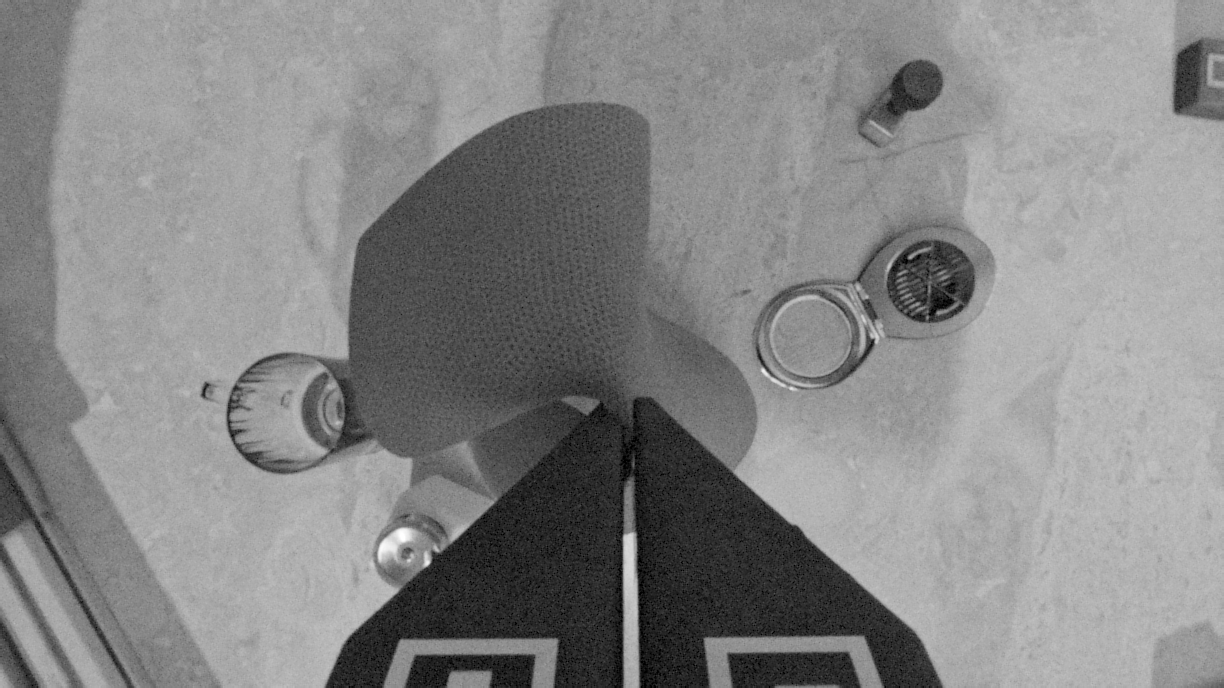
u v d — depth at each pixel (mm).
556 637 86
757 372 591
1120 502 583
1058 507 583
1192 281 597
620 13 615
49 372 591
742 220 601
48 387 590
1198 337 594
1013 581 578
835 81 611
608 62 612
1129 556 580
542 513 111
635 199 177
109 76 610
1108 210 602
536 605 91
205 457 585
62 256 598
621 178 174
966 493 584
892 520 582
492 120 608
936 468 585
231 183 603
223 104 609
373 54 612
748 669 81
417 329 167
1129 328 594
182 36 613
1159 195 603
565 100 609
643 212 180
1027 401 590
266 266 598
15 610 536
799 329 594
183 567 579
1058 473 585
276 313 595
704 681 80
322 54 612
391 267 184
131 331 593
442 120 608
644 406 149
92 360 592
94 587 574
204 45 613
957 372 591
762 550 101
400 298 175
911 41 613
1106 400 590
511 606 91
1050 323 595
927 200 603
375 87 610
